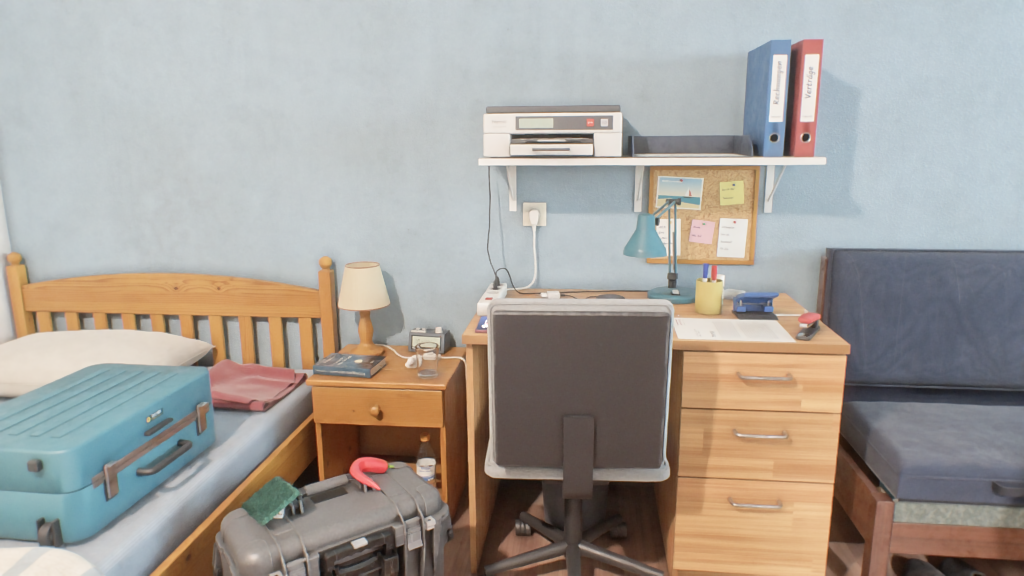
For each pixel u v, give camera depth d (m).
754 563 1.891
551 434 1.622
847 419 2.112
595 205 2.321
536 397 1.596
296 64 2.332
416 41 2.273
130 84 2.411
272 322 2.488
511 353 1.567
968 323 2.137
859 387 2.311
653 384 1.570
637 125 2.252
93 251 2.560
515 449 1.640
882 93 2.151
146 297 2.517
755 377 1.746
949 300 2.136
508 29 2.233
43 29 2.404
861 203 2.226
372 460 1.715
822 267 2.235
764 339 1.777
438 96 2.303
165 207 2.492
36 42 2.416
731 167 2.236
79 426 1.470
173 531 1.569
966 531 1.783
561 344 1.554
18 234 2.579
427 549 1.646
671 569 1.949
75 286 2.539
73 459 1.375
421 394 2.112
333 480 1.644
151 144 2.448
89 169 2.494
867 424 2.011
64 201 2.531
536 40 2.231
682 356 1.809
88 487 1.408
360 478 1.634
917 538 1.801
